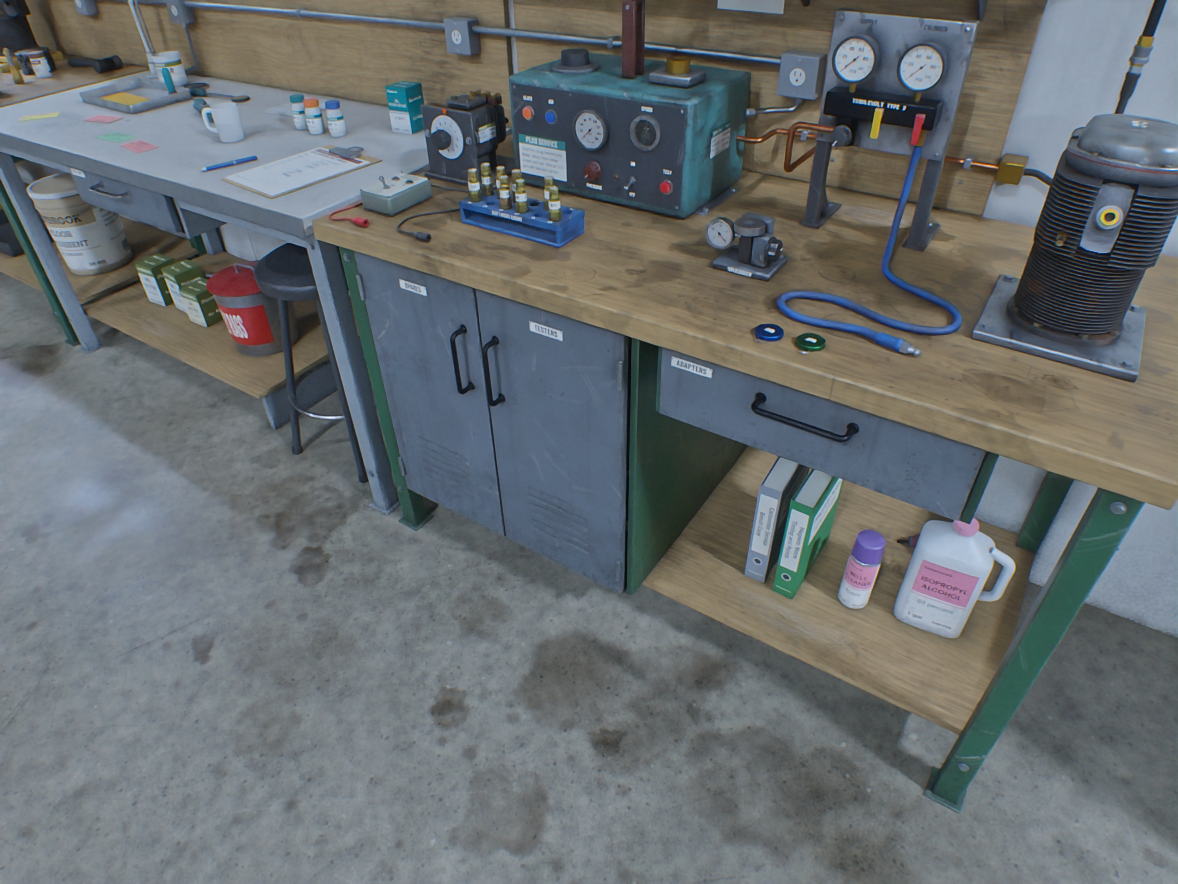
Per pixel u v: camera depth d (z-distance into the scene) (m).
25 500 2.266
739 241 1.355
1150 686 1.679
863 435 1.120
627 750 1.600
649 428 1.474
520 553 2.057
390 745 1.619
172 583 1.994
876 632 1.632
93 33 2.969
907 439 1.082
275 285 1.950
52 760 1.595
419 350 1.641
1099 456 0.919
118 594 1.966
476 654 1.801
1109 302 1.055
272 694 1.722
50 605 1.939
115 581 2.002
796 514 1.562
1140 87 1.271
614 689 1.718
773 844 1.438
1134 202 0.940
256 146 2.000
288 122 2.176
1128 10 1.224
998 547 1.818
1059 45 1.305
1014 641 1.227
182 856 1.436
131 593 1.968
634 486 1.515
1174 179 0.930
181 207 1.937
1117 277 1.034
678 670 1.754
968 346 1.127
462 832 1.470
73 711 1.691
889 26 1.215
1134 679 1.695
